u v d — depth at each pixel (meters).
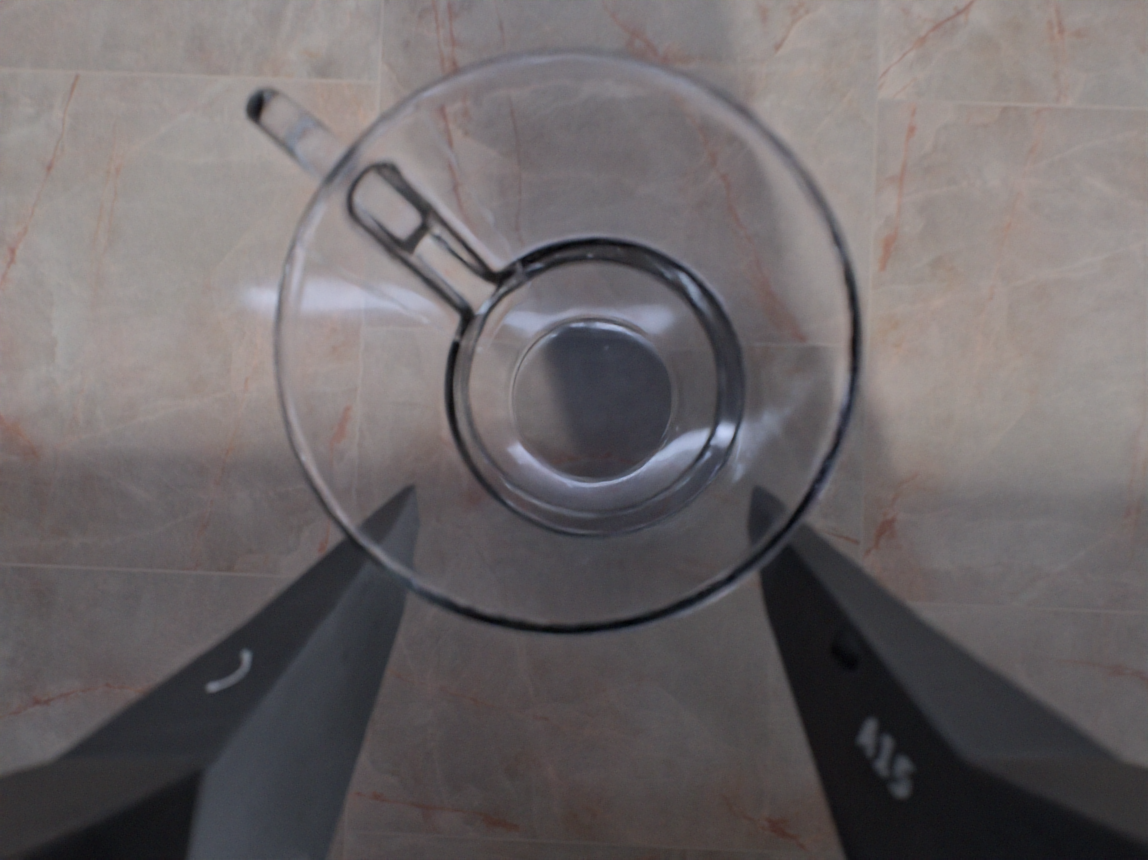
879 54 0.182
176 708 0.069
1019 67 0.181
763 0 0.182
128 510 0.182
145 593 0.182
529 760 0.180
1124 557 0.179
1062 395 0.180
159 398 0.182
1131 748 0.178
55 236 0.183
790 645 0.103
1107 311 0.180
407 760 0.180
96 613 0.182
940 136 0.181
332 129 0.183
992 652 0.179
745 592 0.180
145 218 0.183
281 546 0.181
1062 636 0.179
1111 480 0.179
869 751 0.082
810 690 0.097
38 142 0.184
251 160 0.183
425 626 0.181
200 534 0.182
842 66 0.182
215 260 0.183
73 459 0.182
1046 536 0.179
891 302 0.181
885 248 0.181
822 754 0.095
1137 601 0.179
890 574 0.179
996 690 0.073
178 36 0.184
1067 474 0.179
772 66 0.182
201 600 0.181
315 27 0.183
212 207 0.183
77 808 0.052
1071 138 0.181
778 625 0.107
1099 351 0.180
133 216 0.183
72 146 0.184
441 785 0.180
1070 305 0.180
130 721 0.068
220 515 0.182
